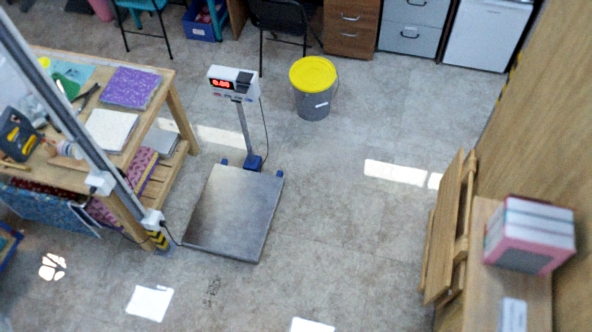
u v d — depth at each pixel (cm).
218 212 292.6
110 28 403.6
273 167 319.1
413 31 346.0
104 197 220.5
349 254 283.1
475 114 337.1
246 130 279.6
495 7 307.0
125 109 248.2
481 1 306.6
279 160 322.0
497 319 105.4
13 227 301.6
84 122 244.5
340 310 265.0
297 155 323.7
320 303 267.6
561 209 101.5
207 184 304.0
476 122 333.2
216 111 347.9
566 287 102.6
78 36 399.9
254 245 279.7
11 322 267.7
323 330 259.4
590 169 103.0
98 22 408.7
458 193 228.1
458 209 238.2
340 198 304.1
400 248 283.9
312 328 260.2
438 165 314.9
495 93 347.1
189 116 346.3
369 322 260.7
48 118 230.5
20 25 411.5
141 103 245.3
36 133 234.8
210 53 381.5
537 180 136.7
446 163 315.5
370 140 328.2
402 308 264.2
